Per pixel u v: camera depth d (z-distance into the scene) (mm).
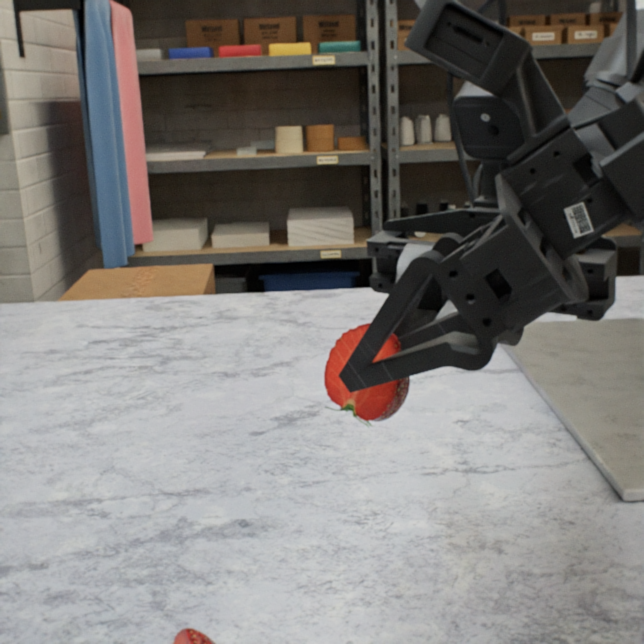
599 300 482
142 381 856
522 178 364
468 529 547
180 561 523
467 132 514
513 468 630
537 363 832
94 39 2350
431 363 368
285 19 3268
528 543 527
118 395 819
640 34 598
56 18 2640
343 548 530
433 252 368
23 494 621
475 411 743
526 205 366
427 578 494
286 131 3210
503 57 348
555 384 772
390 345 401
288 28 3276
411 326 469
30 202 2307
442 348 365
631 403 720
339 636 445
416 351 374
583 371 803
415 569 504
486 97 488
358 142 3228
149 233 2916
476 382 814
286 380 842
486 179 531
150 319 1093
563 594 474
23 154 2267
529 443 673
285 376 854
